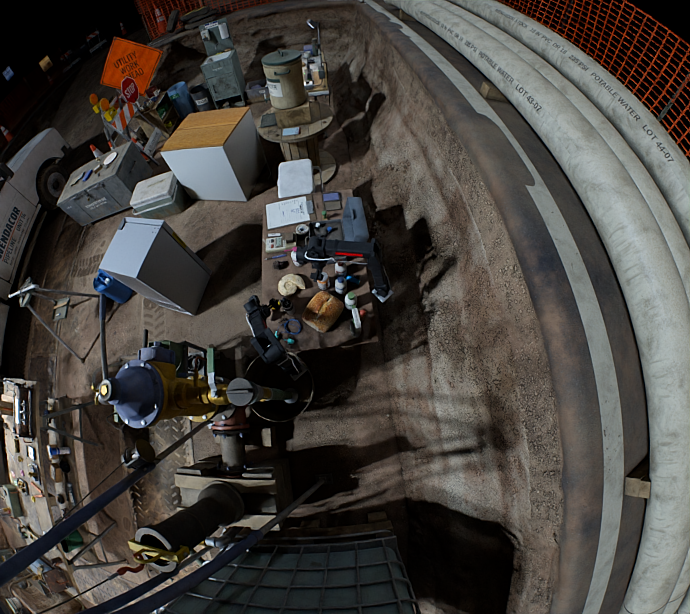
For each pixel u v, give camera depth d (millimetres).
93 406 1941
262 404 1898
